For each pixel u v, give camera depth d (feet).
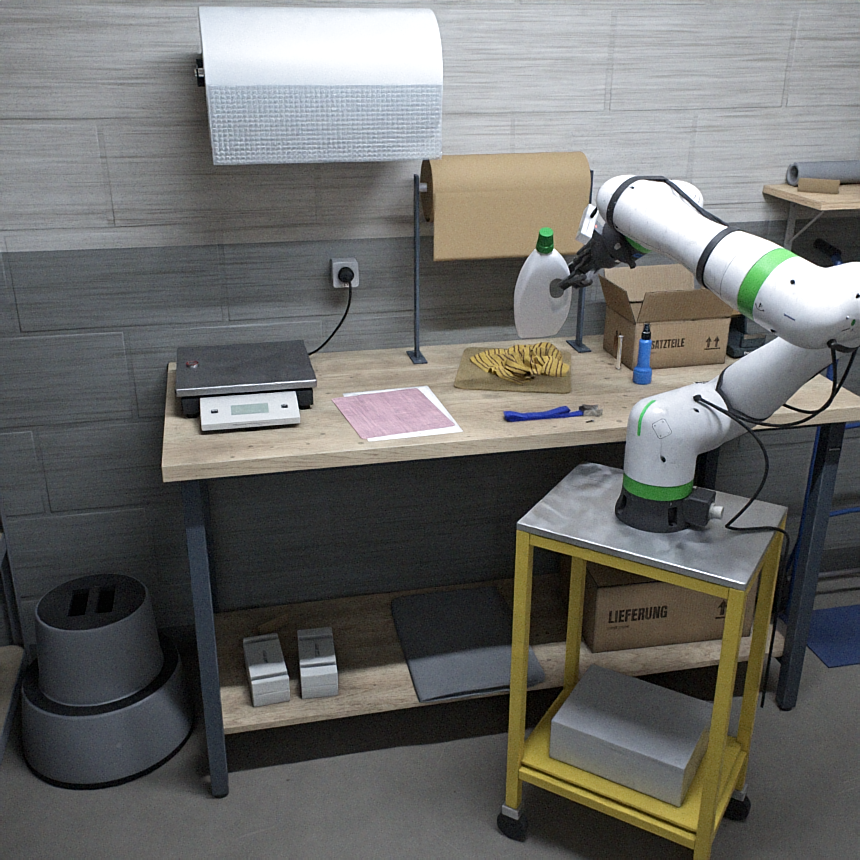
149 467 8.685
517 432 6.991
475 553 9.777
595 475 7.039
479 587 9.503
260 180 7.963
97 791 7.833
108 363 8.257
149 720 7.907
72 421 8.379
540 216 8.003
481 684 8.089
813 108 8.780
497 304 8.821
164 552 9.030
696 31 8.284
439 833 7.437
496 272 8.703
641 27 8.171
